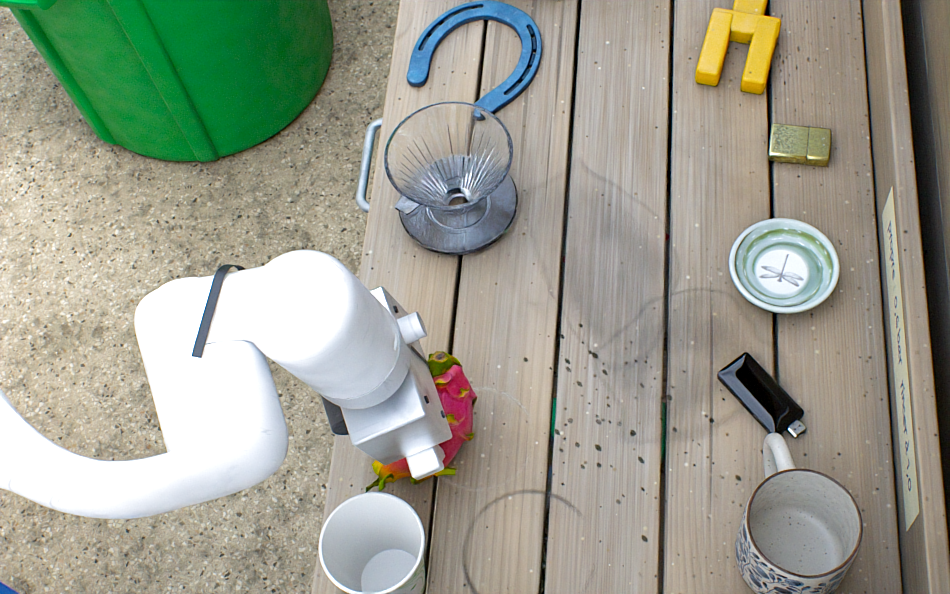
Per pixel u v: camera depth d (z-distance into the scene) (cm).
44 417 203.7
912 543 98.1
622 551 103.1
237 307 78.8
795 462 105.5
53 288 215.1
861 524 93.3
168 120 211.8
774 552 101.5
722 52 123.6
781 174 119.0
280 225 217.3
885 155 114.0
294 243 215.4
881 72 117.2
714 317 112.5
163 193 222.6
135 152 227.3
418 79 126.9
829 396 108.0
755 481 105.0
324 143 224.8
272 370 204.2
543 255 116.9
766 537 102.1
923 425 98.2
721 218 117.2
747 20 125.3
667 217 132.1
